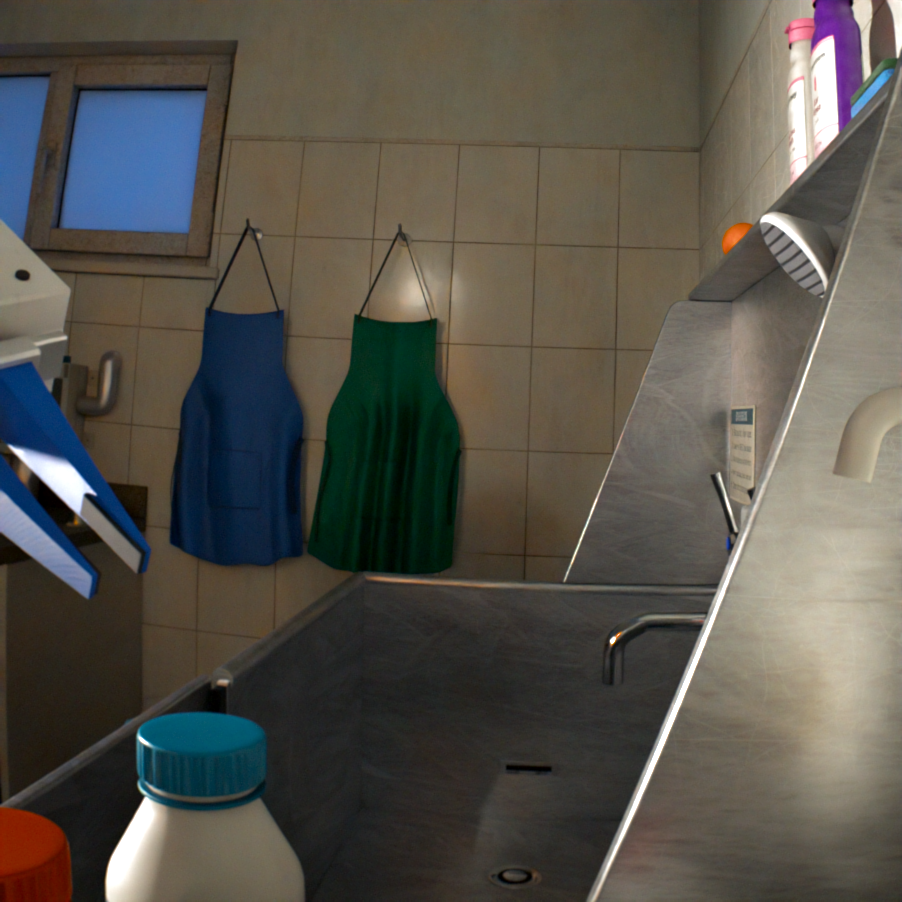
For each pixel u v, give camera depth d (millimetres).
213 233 2277
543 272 2271
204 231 2353
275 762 1012
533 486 2156
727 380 1642
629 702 1511
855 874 370
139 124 2454
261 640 1025
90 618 1794
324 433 2173
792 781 381
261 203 2296
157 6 2416
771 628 398
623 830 377
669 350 1652
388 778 1469
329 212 2294
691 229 2302
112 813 628
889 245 439
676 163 2339
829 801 379
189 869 251
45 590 1622
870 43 952
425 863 1258
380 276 2261
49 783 547
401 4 2424
